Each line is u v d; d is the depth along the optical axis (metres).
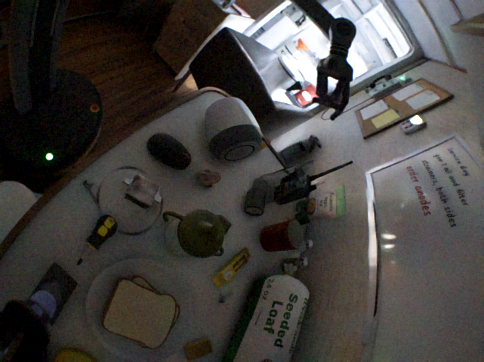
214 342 0.315
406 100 0.757
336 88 0.456
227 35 0.980
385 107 0.885
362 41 2.432
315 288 0.474
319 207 0.612
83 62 0.940
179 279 0.314
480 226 0.177
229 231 0.456
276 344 0.278
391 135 0.710
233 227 0.469
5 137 0.371
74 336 0.156
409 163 0.512
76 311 0.181
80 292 0.201
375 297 0.296
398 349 0.176
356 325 0.302
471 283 0.131
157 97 1.341
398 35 1.125
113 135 1.018
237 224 0.481
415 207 0.394
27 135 0.462
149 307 0.246
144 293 0.251
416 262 0.293
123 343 0.201
